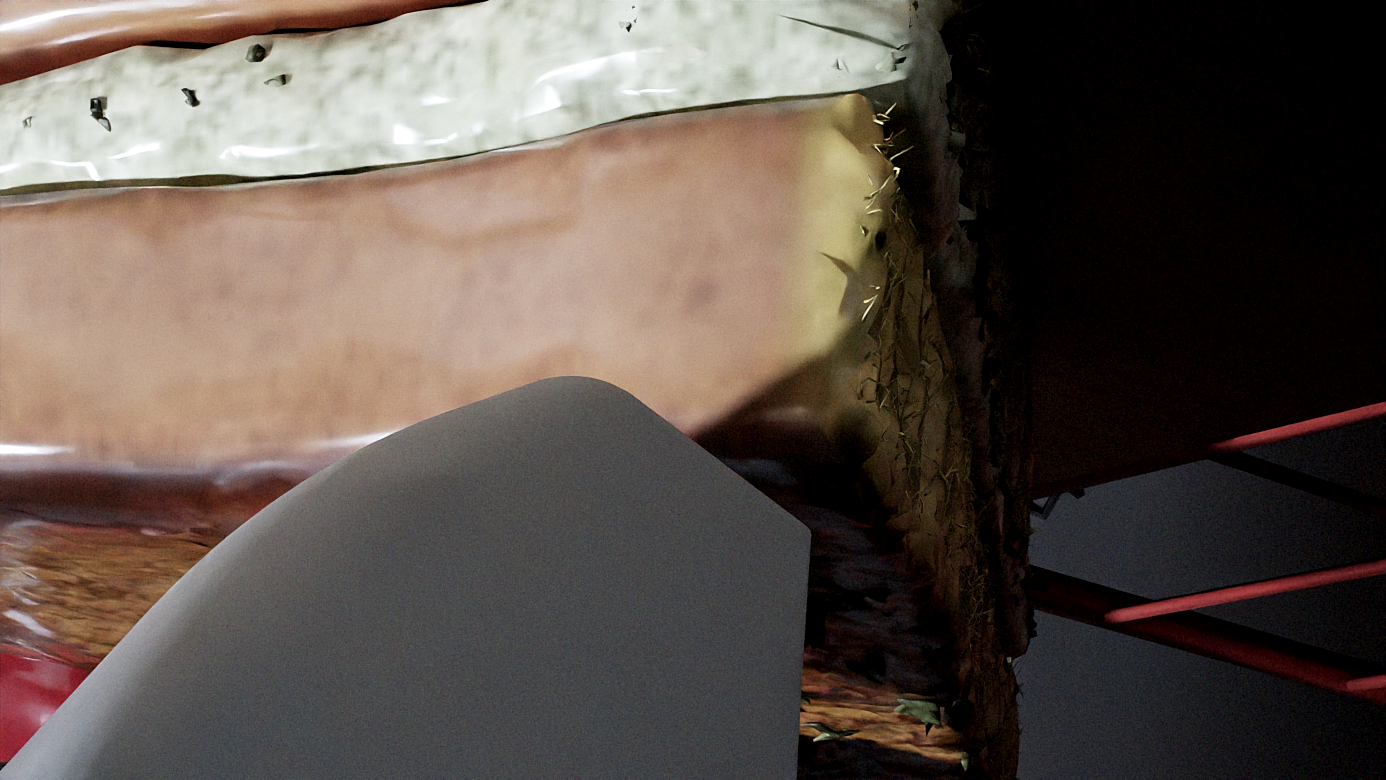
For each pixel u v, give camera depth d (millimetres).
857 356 146
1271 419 284
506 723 101
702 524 124
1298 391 275
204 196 167
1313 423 411
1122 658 590
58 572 188
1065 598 527
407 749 96
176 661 93
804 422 145
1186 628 544
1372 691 573
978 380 188
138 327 165
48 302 168
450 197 160
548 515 115
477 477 114
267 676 94
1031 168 228
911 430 163
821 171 149
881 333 153
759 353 147
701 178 151
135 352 165
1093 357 270
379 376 158
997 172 212
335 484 109
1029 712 571
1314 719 620
